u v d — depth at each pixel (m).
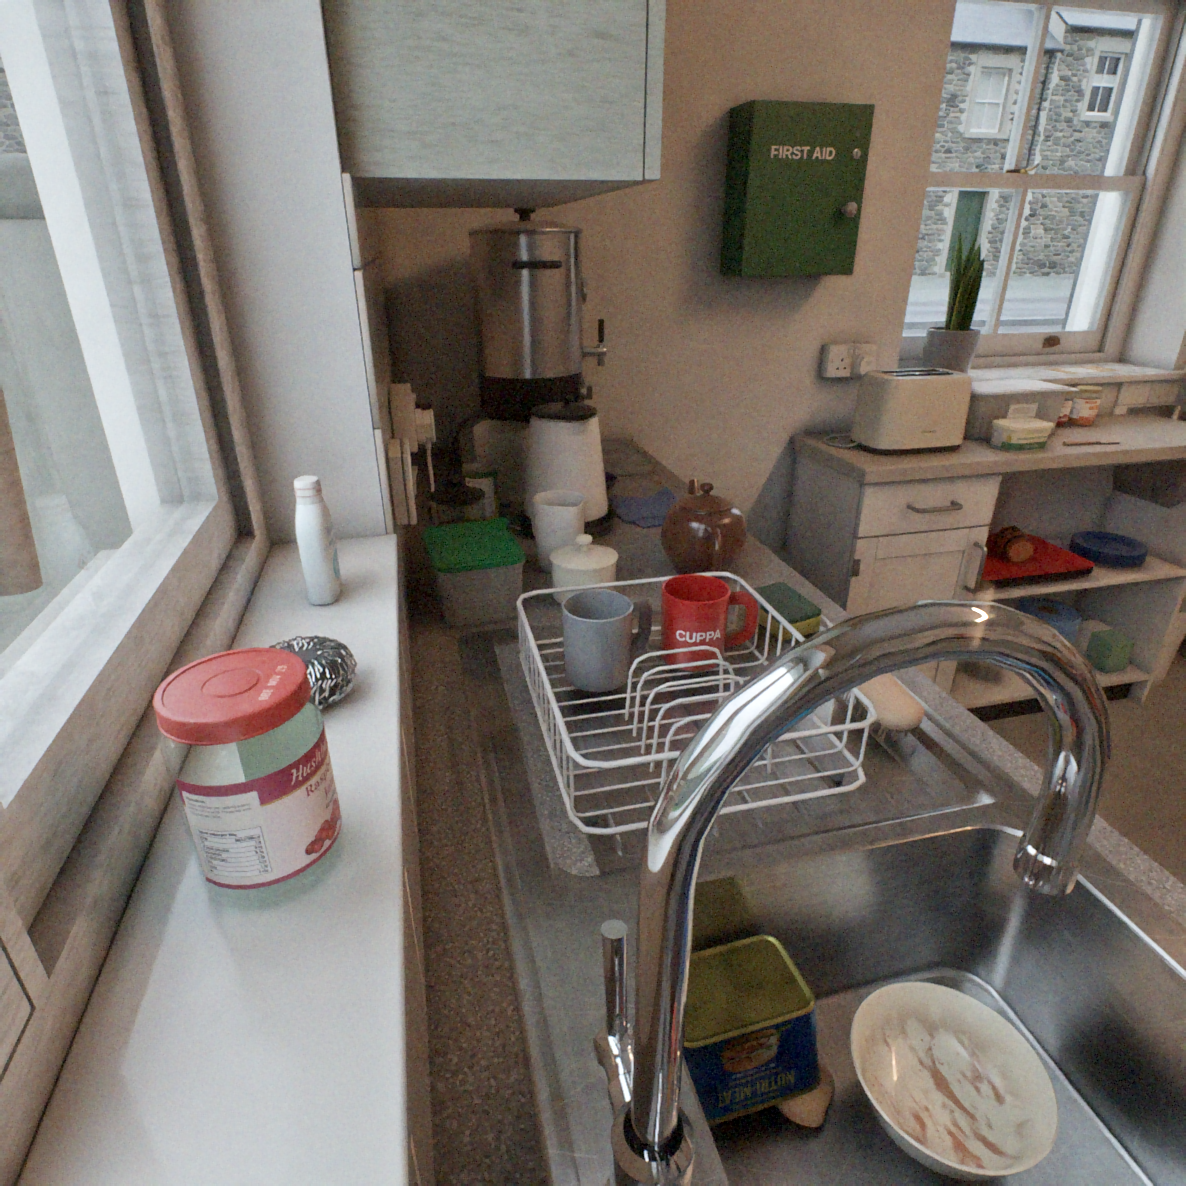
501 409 1.596
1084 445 1.967
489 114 0.710
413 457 1.843
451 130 0.708
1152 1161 0.553
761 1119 0.600
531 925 0.568
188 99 0.621
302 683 0.336
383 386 1.014
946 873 0.678
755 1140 0.586
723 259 1.834
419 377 1.802
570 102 0.721
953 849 0.669
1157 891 0.596
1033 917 0.655
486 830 0.665
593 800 0.706
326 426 0.755
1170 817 1.954
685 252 1.825
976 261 2.118
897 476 1.795
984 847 0.671
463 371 1.820
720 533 1.065
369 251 0.994
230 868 0.338
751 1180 0.560
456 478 1.159
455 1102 0.452
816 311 1.966
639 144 0.751
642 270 1.819
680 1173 0.349
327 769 0.360
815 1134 0.589
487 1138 0.434
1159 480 2.259
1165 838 1.885
